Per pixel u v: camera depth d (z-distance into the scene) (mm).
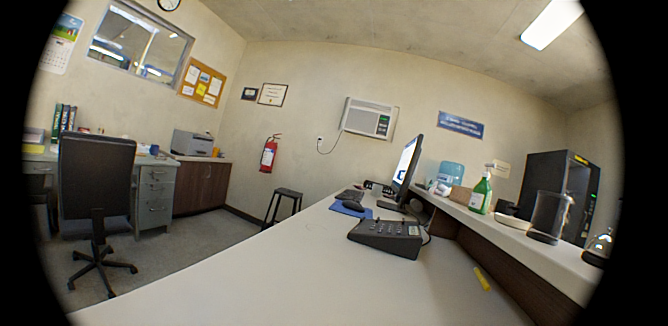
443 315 236
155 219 1358
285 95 2483
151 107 1638
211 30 2020
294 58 2483
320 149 2336
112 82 1118
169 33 4713
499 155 1776
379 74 2185
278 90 2505
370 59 2218
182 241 1540
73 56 639
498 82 1778
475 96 1872
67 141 378
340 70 2310
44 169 395
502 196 1743
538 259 155
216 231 1991
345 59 2299
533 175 1466
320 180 2321
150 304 135
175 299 162
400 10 1423
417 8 1319
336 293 279
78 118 870
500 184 1759
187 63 1885
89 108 959
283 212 2429
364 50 2240
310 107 2390
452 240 692
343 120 2299
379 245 490
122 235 1149
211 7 1794
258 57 2642
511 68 1449
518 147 1698
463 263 465
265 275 282
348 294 281
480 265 451
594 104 869
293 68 2478
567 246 193
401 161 1291
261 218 2509
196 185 2056
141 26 4020
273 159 2380
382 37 1946
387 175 2127
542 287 188
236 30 2369
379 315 236
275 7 1773
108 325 75
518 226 327
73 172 426
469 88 1893
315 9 1719
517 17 836
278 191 2039
